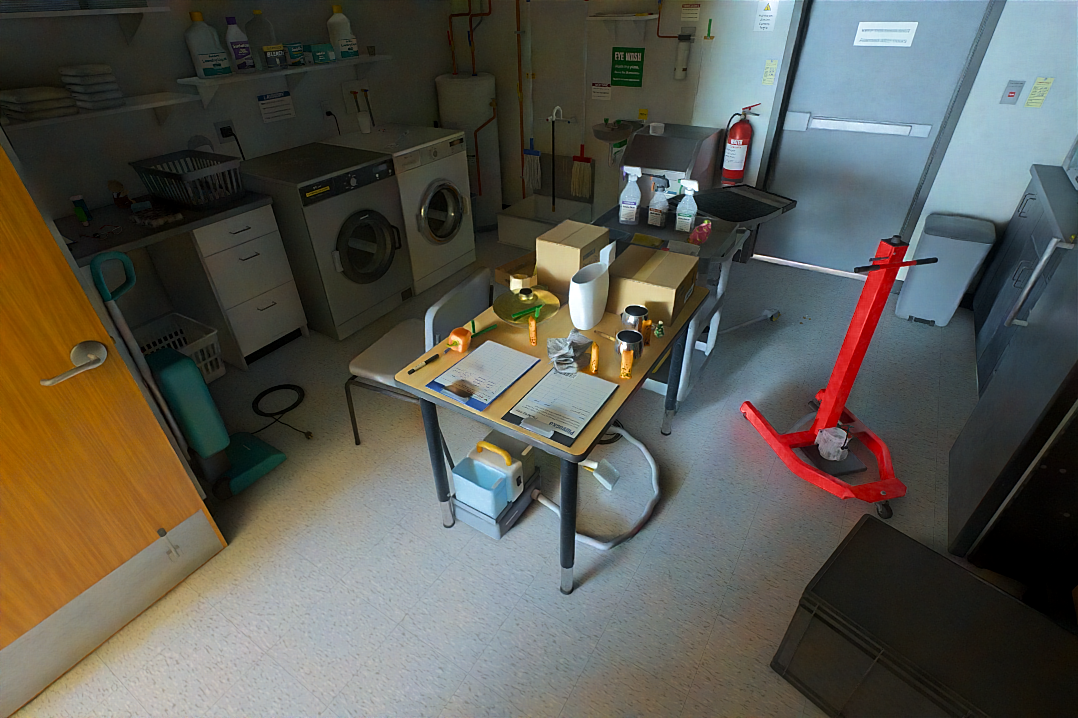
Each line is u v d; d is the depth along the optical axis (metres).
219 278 2.784
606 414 1.548
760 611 1.840
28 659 1.613
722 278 2.616
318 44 3.426
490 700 1.632
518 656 1.737
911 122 3.297
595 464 2.318
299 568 2.025
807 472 2.265
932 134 3.272
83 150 2.667
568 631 1.800
